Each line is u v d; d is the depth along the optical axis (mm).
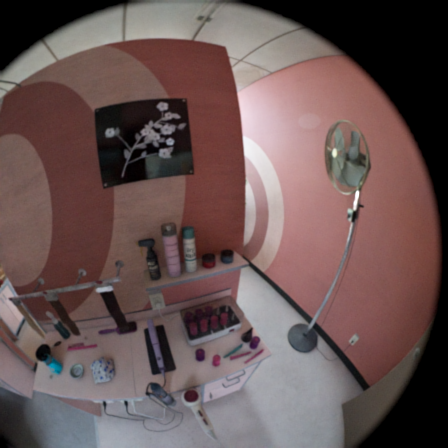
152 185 624
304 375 976
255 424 713
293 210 1567
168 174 597
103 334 818
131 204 637
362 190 651
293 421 601
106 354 698
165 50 290
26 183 432
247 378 847
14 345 869
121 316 700
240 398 981
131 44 224
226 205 750
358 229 795
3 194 390
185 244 679
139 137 497
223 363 633
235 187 717
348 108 358
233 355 662
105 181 542
